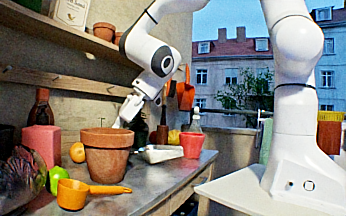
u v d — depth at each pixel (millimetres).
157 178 482
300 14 321
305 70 332
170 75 597
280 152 365
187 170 567
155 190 402
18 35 456
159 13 535
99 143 380
